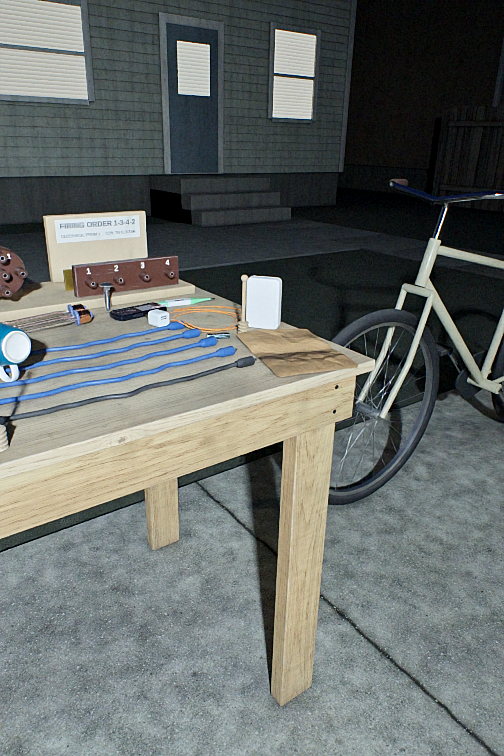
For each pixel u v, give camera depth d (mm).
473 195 1544
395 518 1835
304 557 1083
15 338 758
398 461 1981
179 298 1242
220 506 1874
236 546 1691
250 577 1573
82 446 652
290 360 880
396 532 1769
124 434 681
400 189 1736
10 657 1315
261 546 1694
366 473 2081
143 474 743
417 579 1580
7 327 761
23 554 1638
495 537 1757
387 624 1430
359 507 1886
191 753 1119
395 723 1186
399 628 1419
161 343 967
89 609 1453
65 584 1532
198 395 774
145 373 832
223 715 1194
